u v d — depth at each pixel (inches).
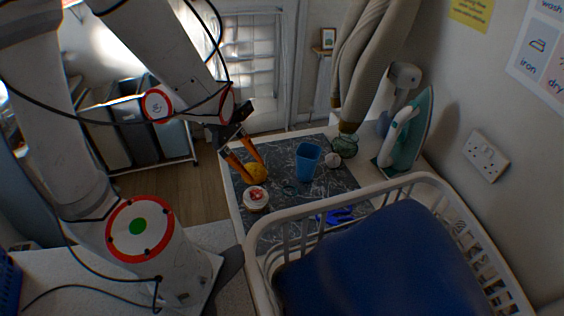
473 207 23.64
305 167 24.48
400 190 17.24
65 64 48.99
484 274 17.72
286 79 70.69
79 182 10.63
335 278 13.76
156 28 8.58
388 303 11.78
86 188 11.20
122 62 57.42
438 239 14.36
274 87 77.79
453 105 24.51
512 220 17.90
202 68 13.42
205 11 54.02
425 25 24.84
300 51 73.22
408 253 14.06
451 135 25.83
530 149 15.18
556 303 10.37
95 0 5.70
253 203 22.16
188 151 71.68
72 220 10.71
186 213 63.00
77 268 16.70
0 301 9.33
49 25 6.18
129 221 11.87
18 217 29.95
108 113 53.54
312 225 22.54
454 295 11.04
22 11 4.51
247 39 63.58
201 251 18.05
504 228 18.98
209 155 80.07
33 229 33.01
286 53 65.79
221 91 17.04
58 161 9.12
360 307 11.85
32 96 6.80
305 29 69.60
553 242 12.40
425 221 15.17
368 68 24.84
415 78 26.50
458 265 13.01
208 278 16.77
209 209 64.52
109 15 6.66
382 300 11.88
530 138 15.01
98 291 15.68
